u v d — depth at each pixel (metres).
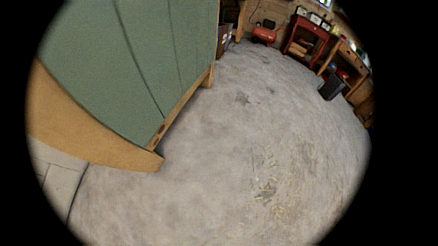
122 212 0.198
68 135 0.051
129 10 0.058
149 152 0.238
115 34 0.063
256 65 0.815
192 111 0.490
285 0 0.623
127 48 0.086
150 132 0.196
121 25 0.064
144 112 0.161
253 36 1.301
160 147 0.382
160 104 0.198
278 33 1.179
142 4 0.065
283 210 0.194
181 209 0.243
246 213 0.221
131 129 0.142
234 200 0.258
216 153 0.369
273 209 0.209
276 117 0.462
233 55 0.925
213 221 0.214
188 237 0.174
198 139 0.405
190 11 0.143
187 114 0.480
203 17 0.192
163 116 0.228
